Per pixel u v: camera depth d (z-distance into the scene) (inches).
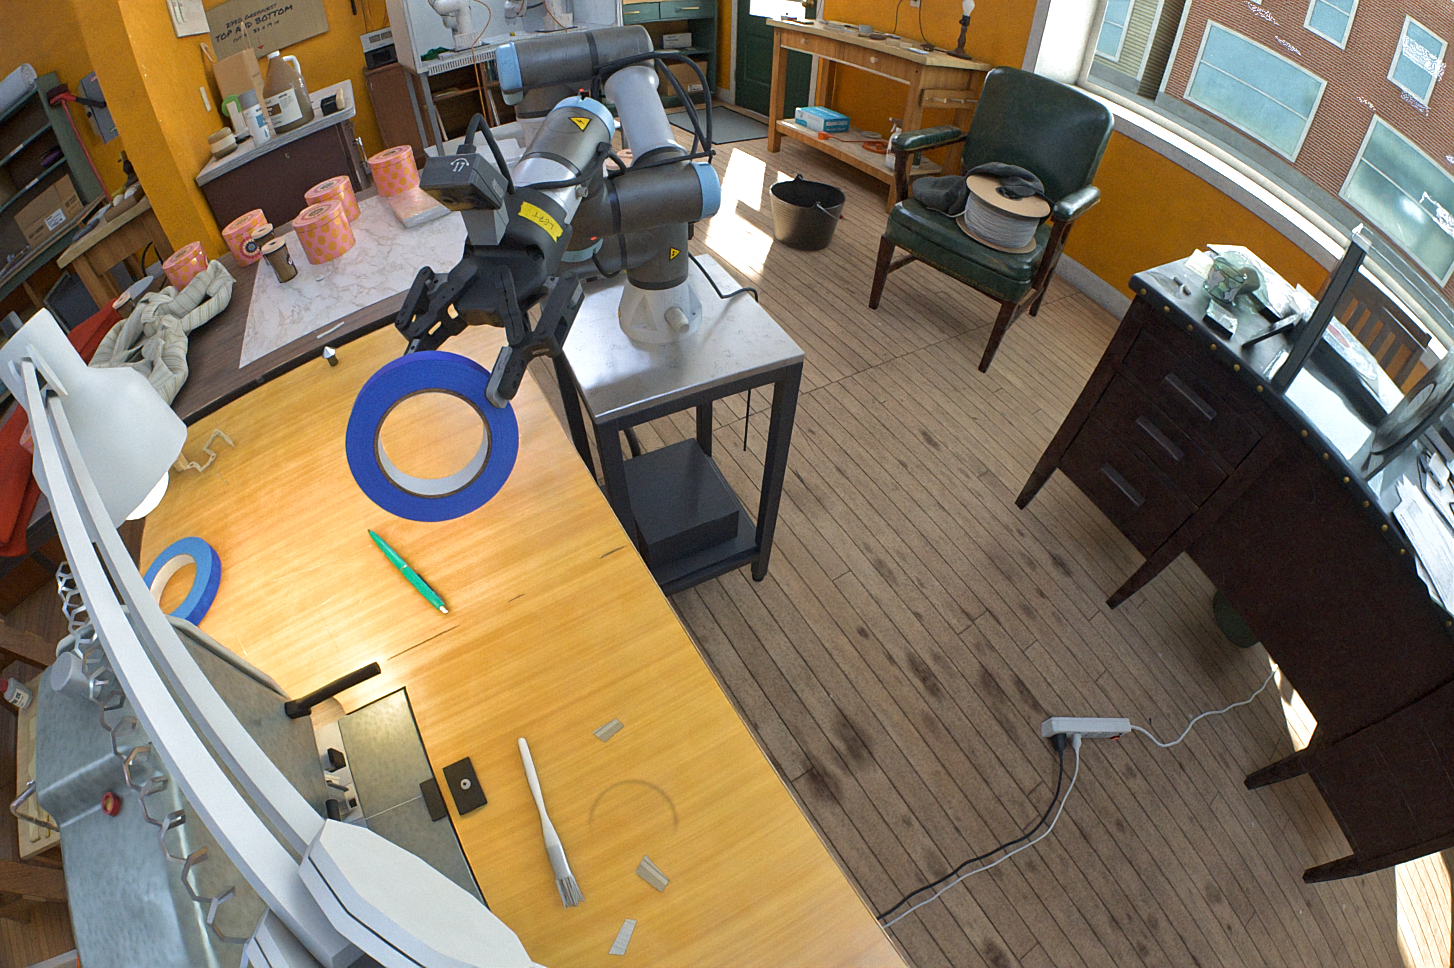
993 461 61.89
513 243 14.24
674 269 28.58
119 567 4.49
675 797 14.84
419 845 13.63
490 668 16.94
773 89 106.50
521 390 24.28
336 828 2.87
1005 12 67.05
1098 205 75.69
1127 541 55.44
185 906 4.93
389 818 13.99
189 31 41.85
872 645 49.10
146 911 4.63
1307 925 27.83
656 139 19.49
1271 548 31.84
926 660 48.17
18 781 19.63
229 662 9.68
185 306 30.65
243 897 6.16
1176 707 43.93
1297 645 31.06
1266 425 29.11
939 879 37.14
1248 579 34.65
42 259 65.22
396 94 103.05
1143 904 33.71
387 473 13.94
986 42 74.40
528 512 20.42
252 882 2.34
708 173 19.70
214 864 5.96
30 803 18.97
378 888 2.48
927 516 57.26
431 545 19.56
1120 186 69.98
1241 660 46.11
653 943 12.50
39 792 4.75
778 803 14.73
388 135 110.01
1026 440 64.07
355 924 2.14
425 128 114.19
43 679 5.93
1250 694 43.72
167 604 17.67
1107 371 40.83
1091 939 32.79
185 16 39.20
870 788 41.87
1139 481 42.26
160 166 39.80
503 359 13.67
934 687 46.68
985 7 69.43
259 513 20.42
